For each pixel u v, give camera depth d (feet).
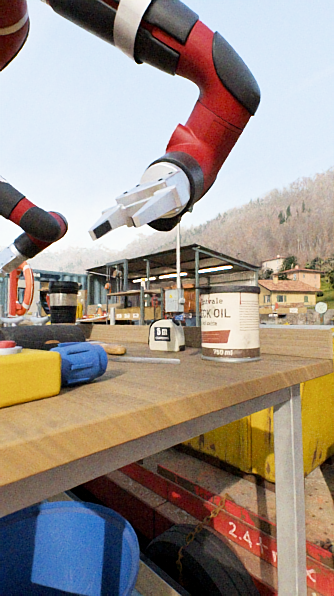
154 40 1.330
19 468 0.595
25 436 0.613
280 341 1.924
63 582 1.872
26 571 1.837
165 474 5.619
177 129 1.543
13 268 3.441
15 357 0.833
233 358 1.585
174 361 1.534
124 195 1.214
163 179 1.168
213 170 1.625
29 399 0.854
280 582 1.691
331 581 3.562
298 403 1.719
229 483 5.438
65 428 0.662
